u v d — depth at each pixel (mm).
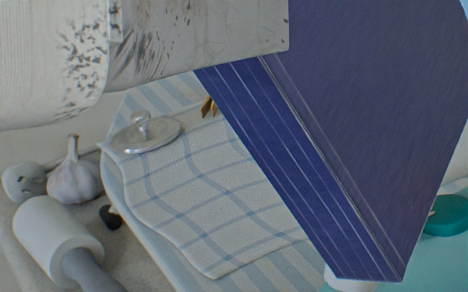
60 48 205
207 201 950
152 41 253
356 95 400
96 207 1141
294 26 365
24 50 200
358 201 404
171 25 268
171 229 917
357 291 705
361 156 405
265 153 391
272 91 361
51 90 205
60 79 206
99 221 1115
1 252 1260
